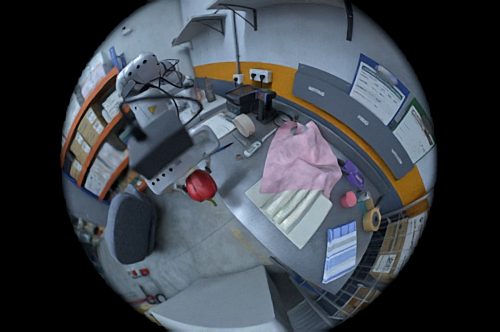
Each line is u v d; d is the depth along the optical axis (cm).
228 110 66.9
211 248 89.7
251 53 46.2
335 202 31.7
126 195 52.0
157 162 7.5
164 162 8.2
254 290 34.8
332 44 15.4
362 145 32.4
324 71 28.0
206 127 21.1
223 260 81.7
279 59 39.0
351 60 14.8
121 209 39.7
